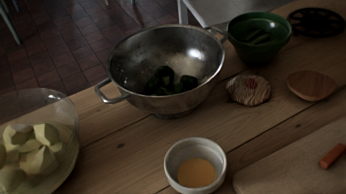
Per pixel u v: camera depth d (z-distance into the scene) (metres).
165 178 0.558
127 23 2.754
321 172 0.510
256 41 0.739
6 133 0.578
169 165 0.524
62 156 0.580
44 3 3.230
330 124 0.578
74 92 2.152
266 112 0.645
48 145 0.574
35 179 0.533
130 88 0.673
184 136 0.623
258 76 0.700
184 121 0.651
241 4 1.118
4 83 2.312
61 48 2.575
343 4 0.914
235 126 0.627
